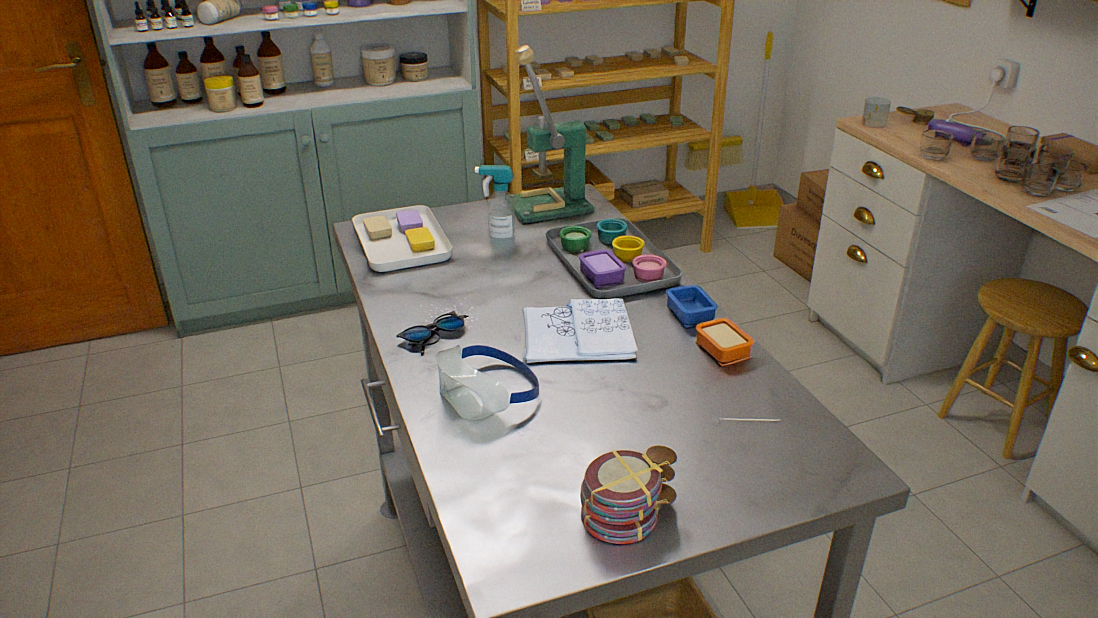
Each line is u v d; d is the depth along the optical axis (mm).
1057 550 2271
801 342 3158
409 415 1383
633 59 3492
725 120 3979
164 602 2147
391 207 3242
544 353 1514
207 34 2754
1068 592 2149
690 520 1179
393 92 3083
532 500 1215
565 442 1324
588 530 1158
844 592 1338
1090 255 2063
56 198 2912
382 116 3055
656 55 3529
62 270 3034
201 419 2788
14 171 2823
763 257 3736
